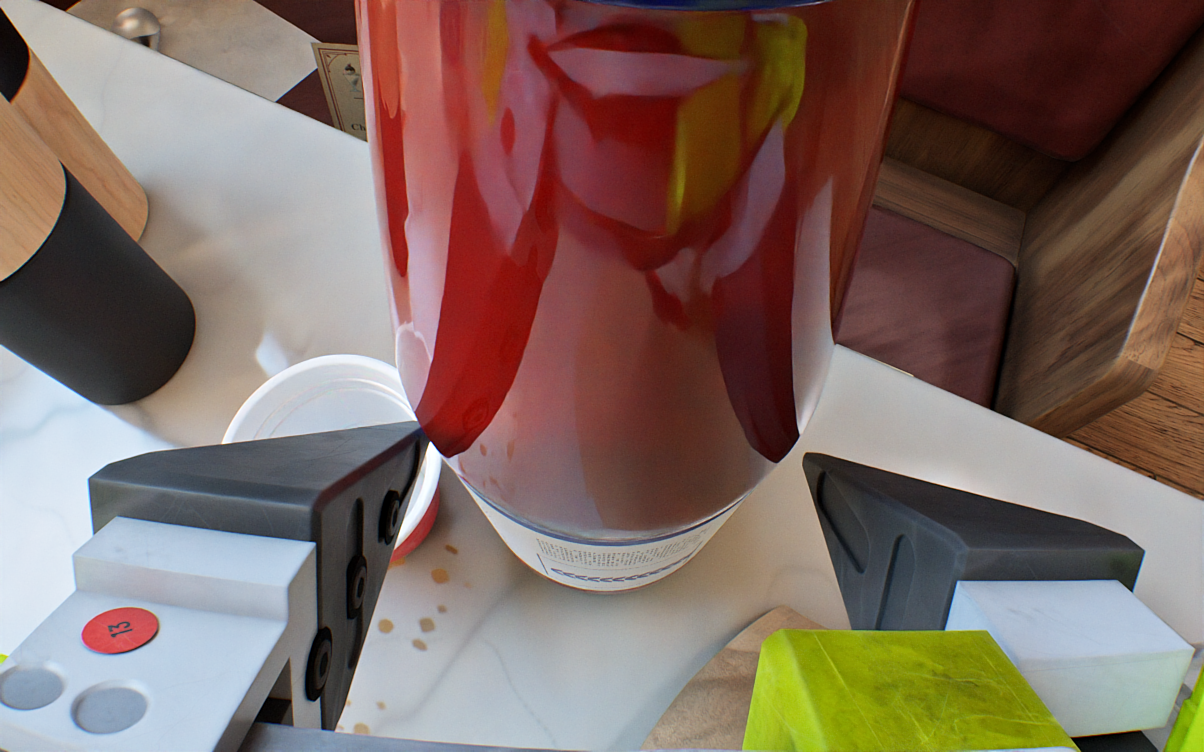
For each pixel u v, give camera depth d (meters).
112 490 0.070
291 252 0.264
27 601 0.195
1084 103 0.509
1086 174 0.579
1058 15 0.465
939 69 0.541
